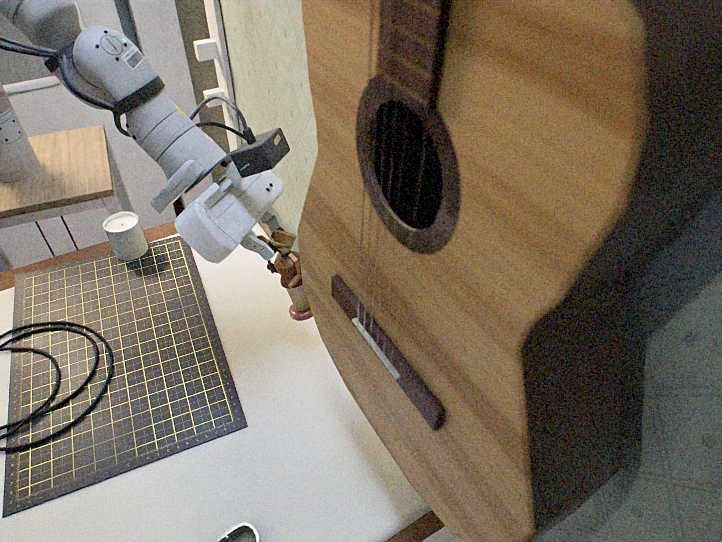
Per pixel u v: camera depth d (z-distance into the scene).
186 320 0.831
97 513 0.612
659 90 0.175
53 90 1.671
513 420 0.305
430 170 0.440
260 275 0.913
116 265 0.923
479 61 0.230
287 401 0.727
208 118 2.153
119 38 0.587
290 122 0.802
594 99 0.186
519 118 0.221
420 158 0.447
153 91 0.607
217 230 0.599
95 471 0.647
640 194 0.195
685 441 0.352
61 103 1.707
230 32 0.908
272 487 0.638
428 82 0.247
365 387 0.527
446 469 0.417
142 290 0.879
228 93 1.014
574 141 0.200
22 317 0.830
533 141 0.218
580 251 0.216
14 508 0.612
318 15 0.347
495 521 0.371
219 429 0.691
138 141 0.626
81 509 0.615
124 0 1.742
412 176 0.468
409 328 0.388
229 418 0.704
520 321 0.268
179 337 0.805
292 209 0.945
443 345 0.350
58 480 0.638
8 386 0.738
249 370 0.765
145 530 0.599
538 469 0.317
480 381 0.323
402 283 0.373
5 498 0.621
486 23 0.219
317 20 0.350
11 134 1.010
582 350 0.307
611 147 0.187
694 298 0.310
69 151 1.150
